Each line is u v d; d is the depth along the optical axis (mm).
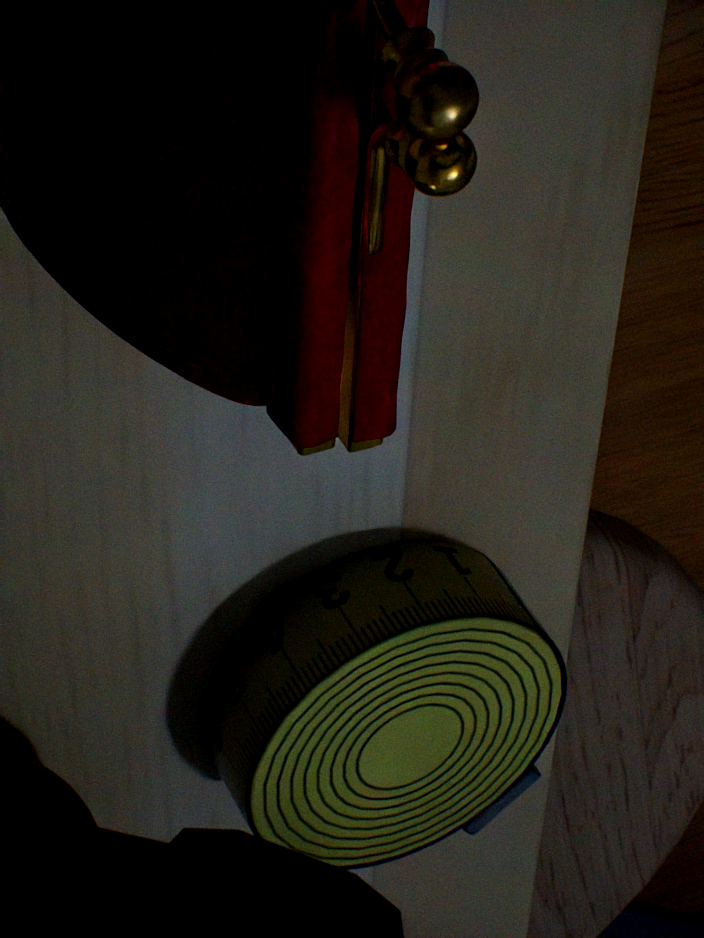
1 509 322
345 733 355
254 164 230
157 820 376
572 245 336
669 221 1463
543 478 364
